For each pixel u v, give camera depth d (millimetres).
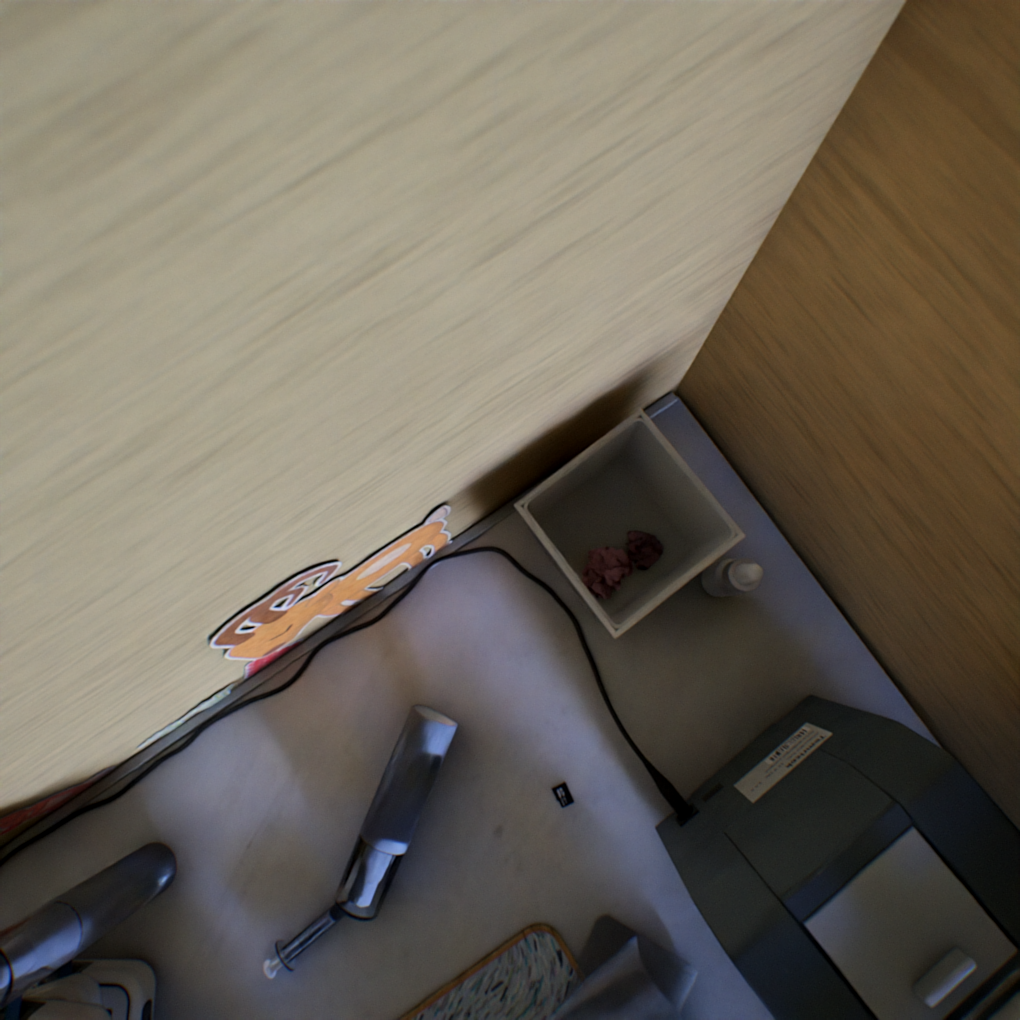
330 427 191
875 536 351
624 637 443
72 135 78
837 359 291
